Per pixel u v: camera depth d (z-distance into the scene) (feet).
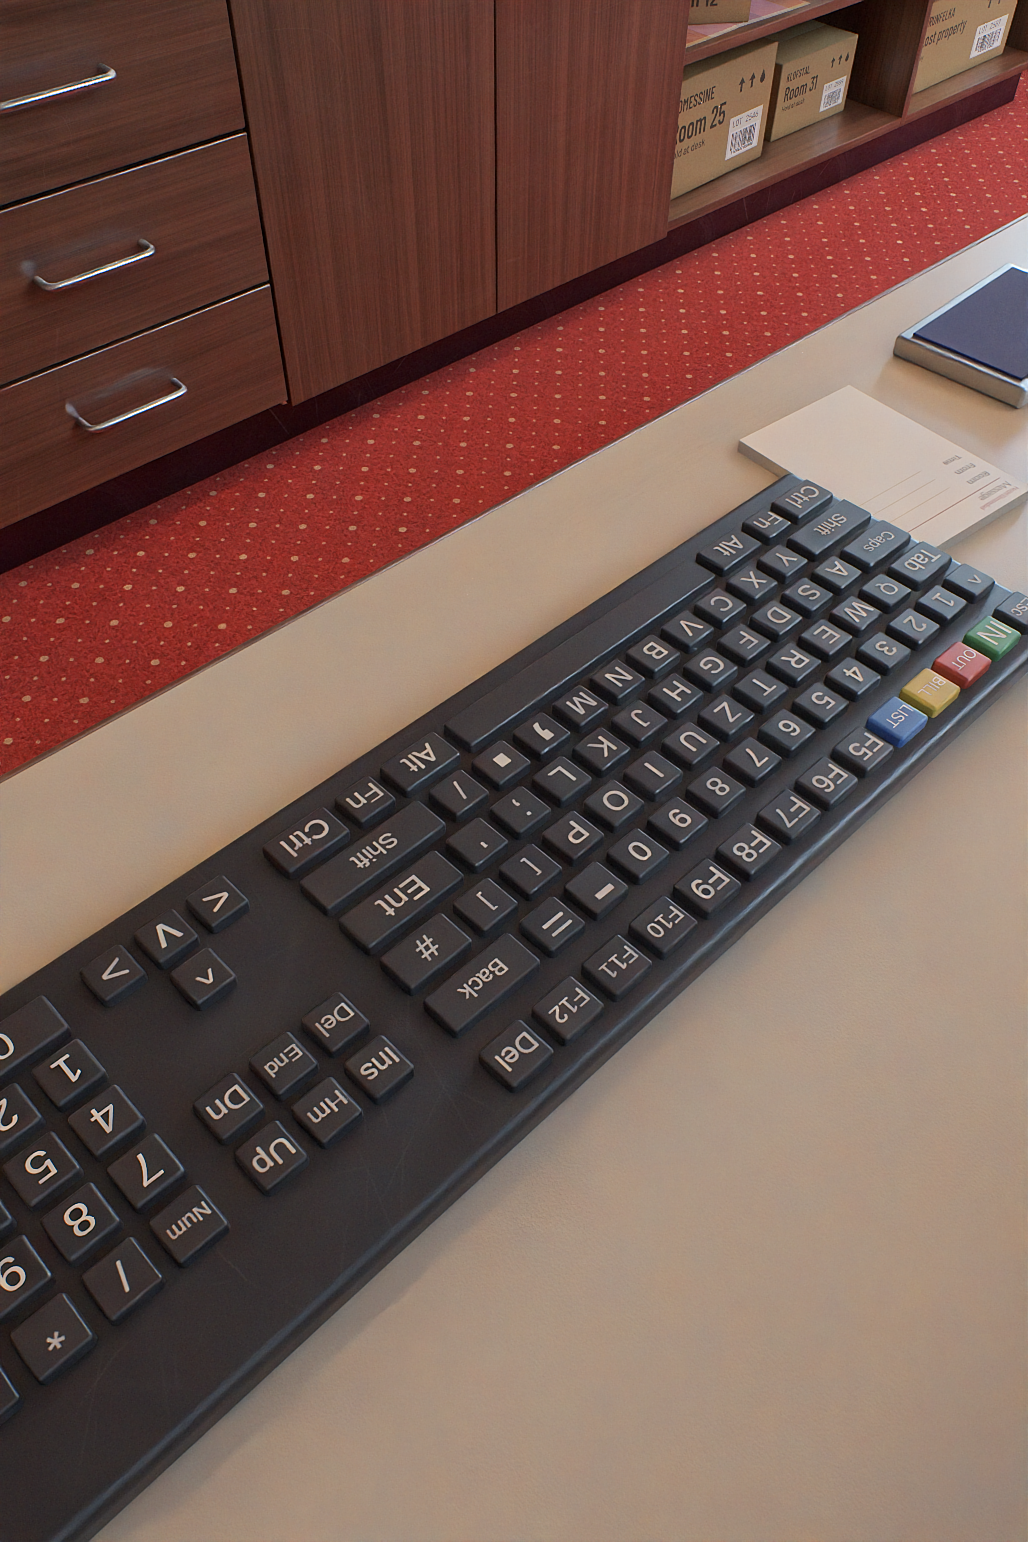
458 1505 0.907
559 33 5.623
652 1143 1.095
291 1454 0.928
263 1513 0.903
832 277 7.327
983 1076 1.141
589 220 6.465
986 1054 1.156
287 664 1.500
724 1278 1.017
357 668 1.496
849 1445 0.935
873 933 1.246
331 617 1.558
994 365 1.897
